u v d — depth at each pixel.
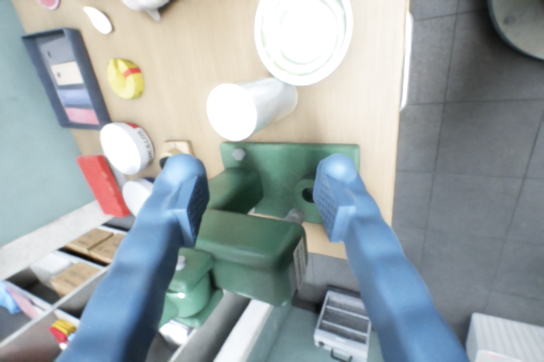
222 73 0.308
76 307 1.660
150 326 0.079
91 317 0.070
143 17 0.321
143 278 0.080
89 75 0.392
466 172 1.031
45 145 0.465
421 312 0.077
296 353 1.456
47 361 1.535
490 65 0.866
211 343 1.437
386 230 0.103
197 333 1.322
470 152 0.997
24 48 0.431
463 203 1.085
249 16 0.267
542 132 0.883
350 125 0.271
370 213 0.112
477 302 1.249
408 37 0.291
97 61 0.387
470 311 1.285
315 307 1.712
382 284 0.084
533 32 0.761
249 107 0.198
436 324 0.073
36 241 0.455
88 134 0.477
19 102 0.429
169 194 0.114
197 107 0.345
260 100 0.209
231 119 0.209
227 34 0.285
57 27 0.392
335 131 0.280
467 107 0.941
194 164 0.123
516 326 1.182
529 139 0.906
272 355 1.460
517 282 1.130
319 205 0.142
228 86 0.198
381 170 0.278
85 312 0.071
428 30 0.895
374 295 0.087
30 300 1.655
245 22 0.271
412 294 0.081
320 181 0.139
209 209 0.237
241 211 0.286
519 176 0.964
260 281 0.173
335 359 1.277
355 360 1.389
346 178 0.129
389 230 0.103
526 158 0.932
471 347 1.229
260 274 0.170
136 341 0.071
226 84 0.200
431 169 1.081
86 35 0.374
